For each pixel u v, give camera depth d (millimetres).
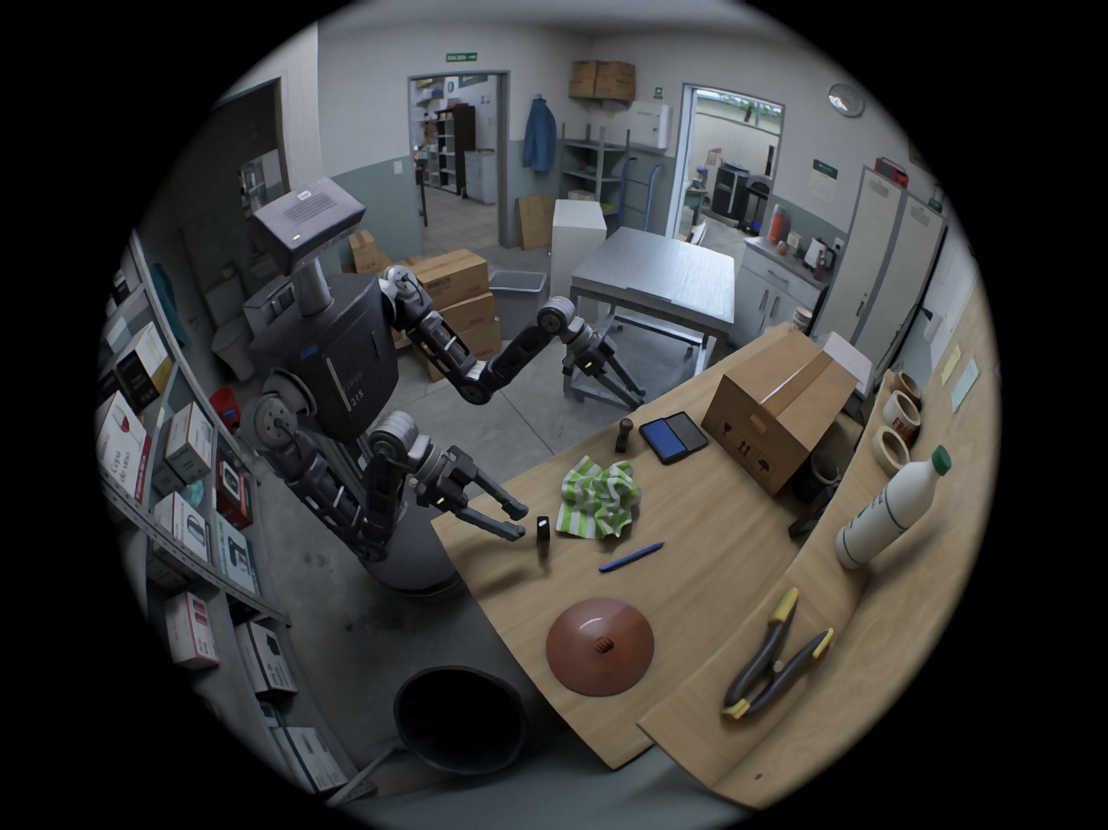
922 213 786
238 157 1377
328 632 1150
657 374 2339
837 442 831
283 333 534
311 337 521
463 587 1323
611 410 2107
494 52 1970
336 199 469
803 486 686
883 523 247
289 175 1059
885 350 1417
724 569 611
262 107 1203
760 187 4252
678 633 529
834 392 720
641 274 1601
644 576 611
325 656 1065
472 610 1321
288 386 507
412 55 1645
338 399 626
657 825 141
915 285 1052
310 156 1067
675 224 3073
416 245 3075
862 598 269
